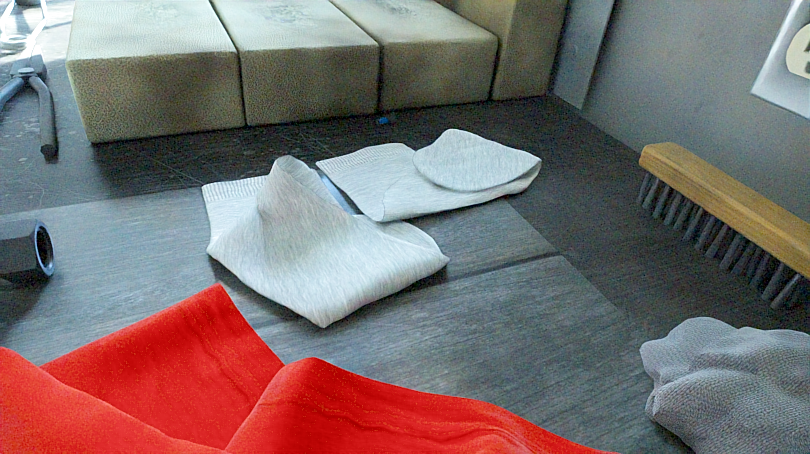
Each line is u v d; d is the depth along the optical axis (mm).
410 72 463
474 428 213
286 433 196
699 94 413
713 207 324
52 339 243
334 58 426
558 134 469
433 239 327
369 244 304
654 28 440
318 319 257
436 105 494
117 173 362
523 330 270
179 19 447
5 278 259
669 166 349
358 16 499
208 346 243
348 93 448
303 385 211
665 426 221
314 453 198
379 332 261
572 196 384
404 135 444
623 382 248
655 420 230
